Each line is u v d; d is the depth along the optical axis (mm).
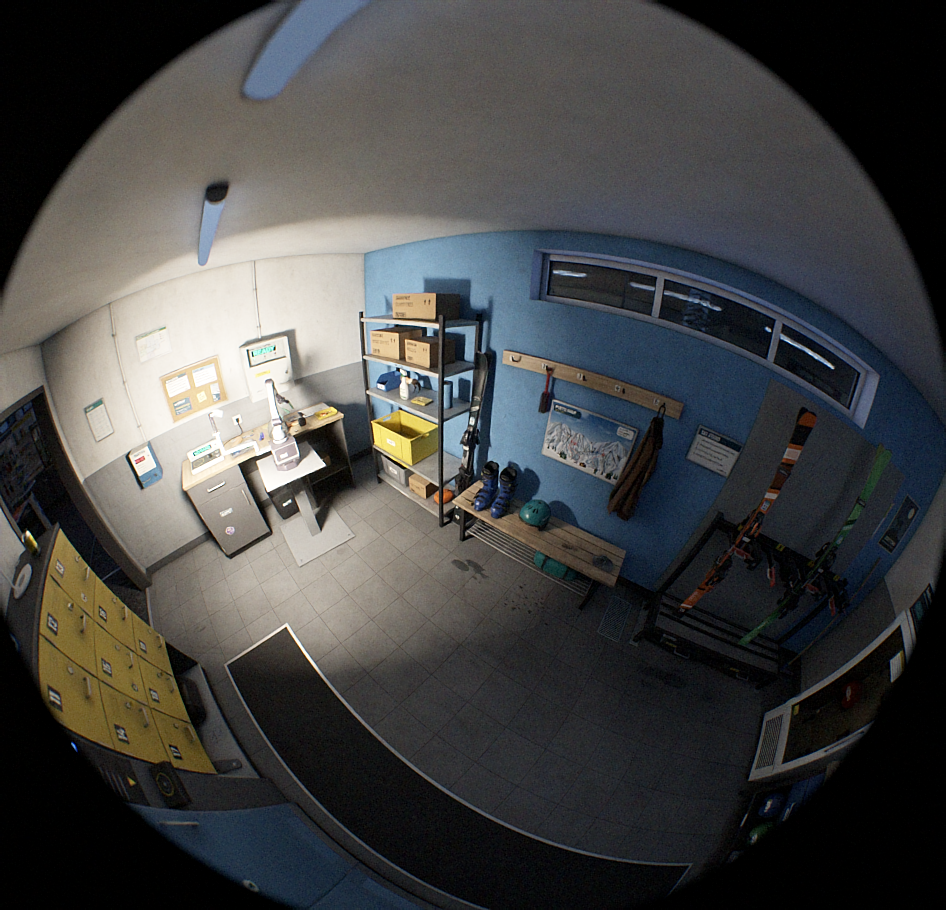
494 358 2002
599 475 1805
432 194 865
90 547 1189
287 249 1533
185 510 1773
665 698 1100
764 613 1103
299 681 1221
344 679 1317
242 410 2065
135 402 1153
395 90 205
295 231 1126
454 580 2102
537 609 1882
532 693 1321
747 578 1206
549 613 1847
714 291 991
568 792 683
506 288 1694
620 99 159
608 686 1292
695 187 353
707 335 1134
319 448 2945
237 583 1741
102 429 907
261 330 1936
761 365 963
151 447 1353
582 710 1174
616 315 1339
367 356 2274
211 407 1796
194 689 753
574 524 2128
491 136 402
